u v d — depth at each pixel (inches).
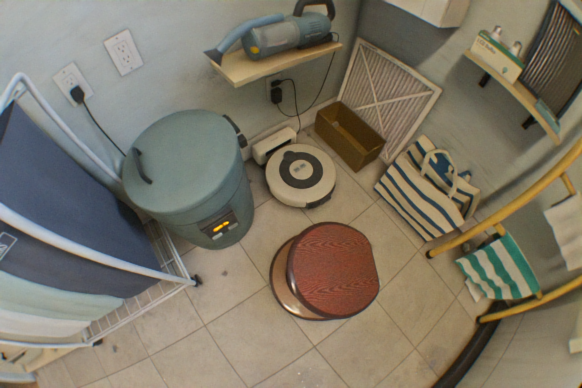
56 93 13.70
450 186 29.92
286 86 34.75
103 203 19.48
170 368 25.59
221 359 26.85
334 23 28.81
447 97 26.08
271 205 38.52
